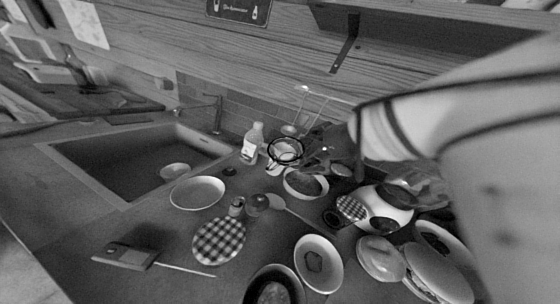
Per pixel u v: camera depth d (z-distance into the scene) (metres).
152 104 0.927
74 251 0.247
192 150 0.809
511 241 0.057
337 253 0.324
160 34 0.693
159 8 0.624
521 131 0.067
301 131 0.630
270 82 0.587
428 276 0.300
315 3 0.303
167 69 0.794
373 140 0.149
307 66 0.502
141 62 0.854
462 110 0.095
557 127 0.060
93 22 0.848
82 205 0.311
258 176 0.538
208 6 0.534
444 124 0.105
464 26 0.246
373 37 0.387
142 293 0.225
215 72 0.673
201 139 0.725
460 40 0.290
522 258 0.053
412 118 0.120
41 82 0.782
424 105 0.115
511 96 0.077
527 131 0.066
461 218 0.082
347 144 0.186
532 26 0.211
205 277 0.259
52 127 0.498
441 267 0.315
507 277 0.056
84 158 0.521
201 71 0.704
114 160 0.608
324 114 0.562
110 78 1.096
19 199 0.293
